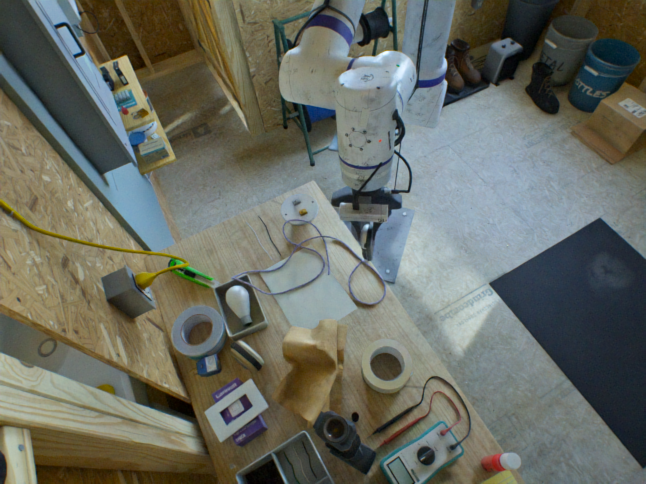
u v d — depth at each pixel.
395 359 0.945
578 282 1.931
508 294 1.920
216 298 1.011
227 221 1.187
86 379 0.986
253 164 2.472
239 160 2.497
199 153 2.551
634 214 2.125
